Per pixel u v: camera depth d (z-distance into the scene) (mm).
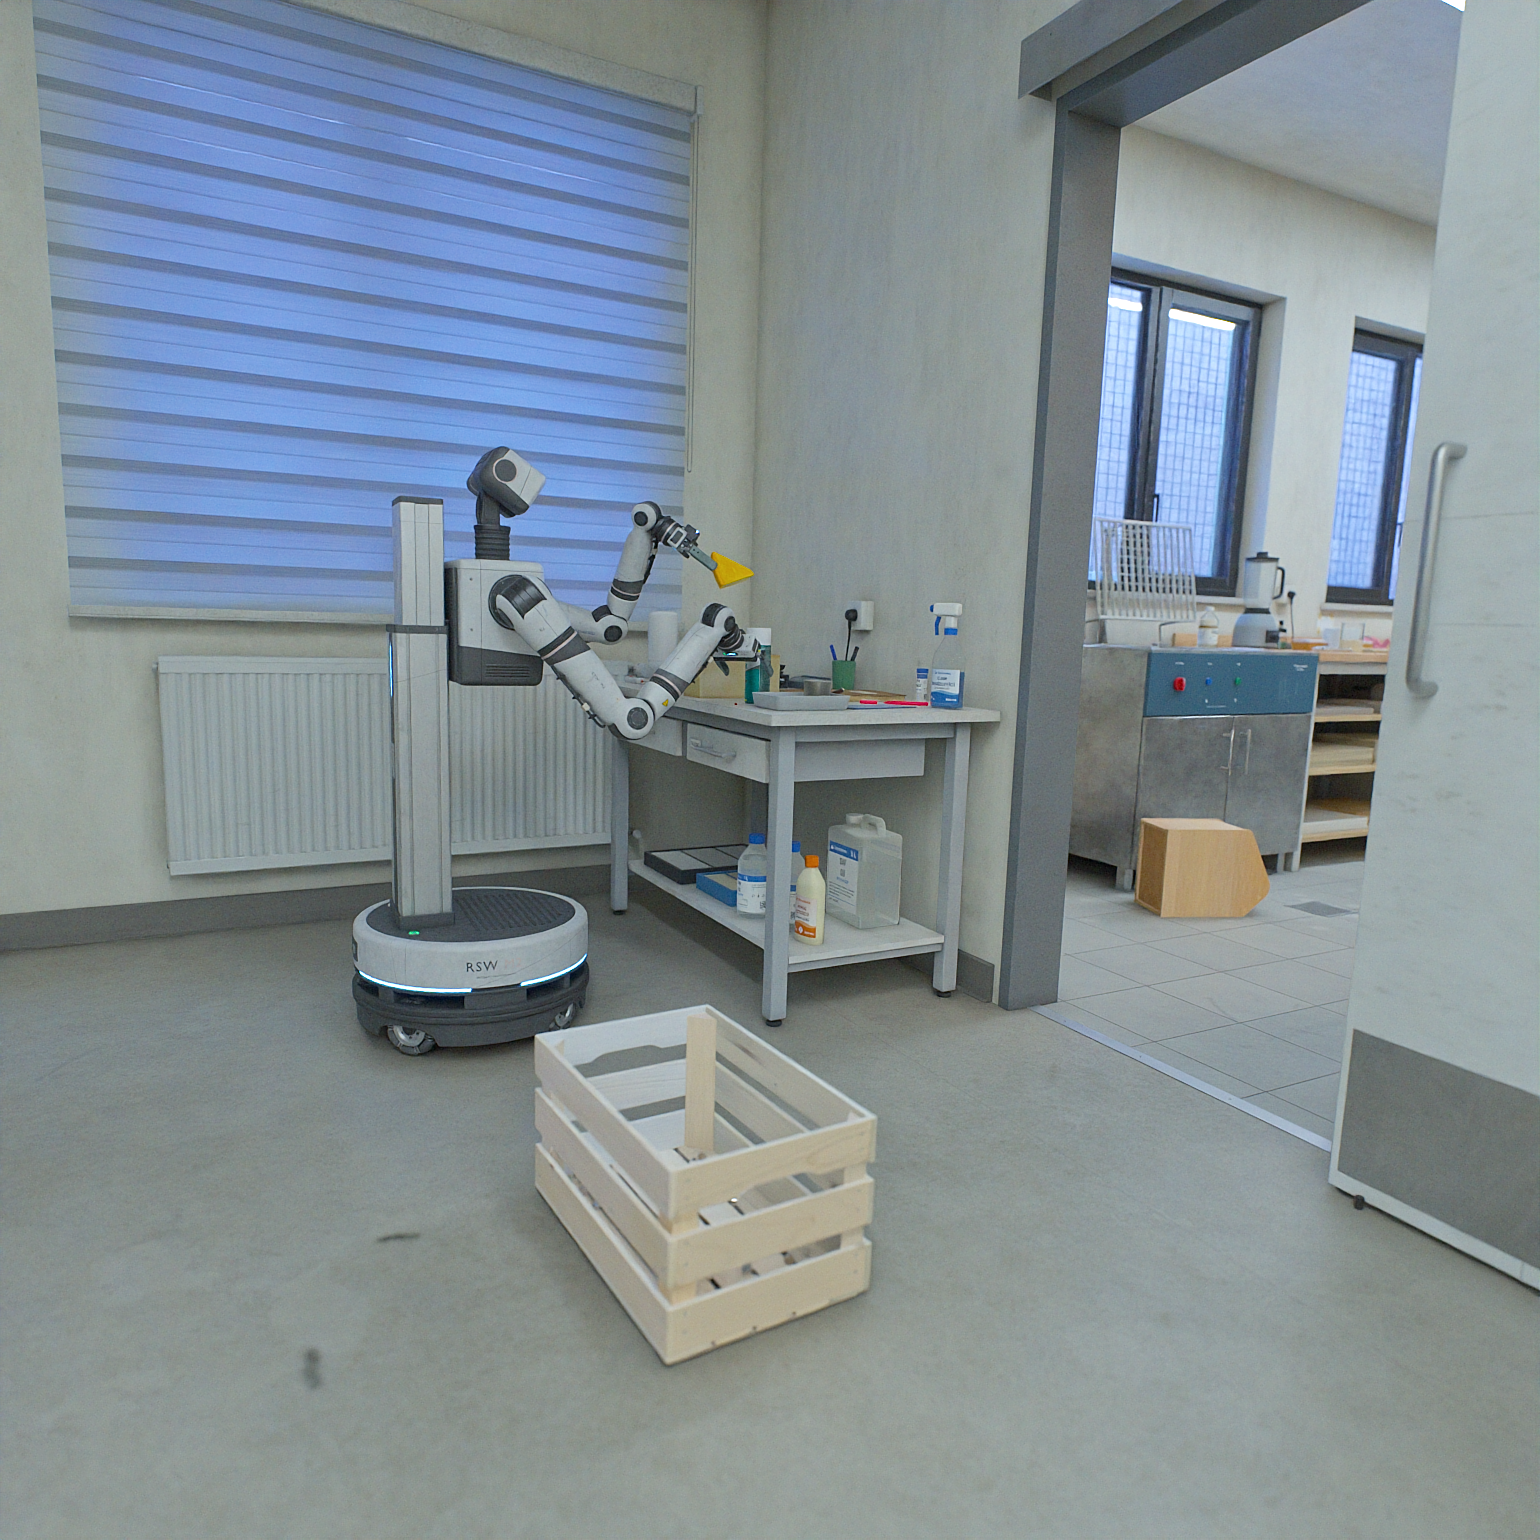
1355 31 3656
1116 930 3475
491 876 3548
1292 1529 1159
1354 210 5062
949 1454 1250
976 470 2736
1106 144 2461
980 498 2727
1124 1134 2061
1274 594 5186
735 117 3580
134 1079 2167
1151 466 4826
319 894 3301
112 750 2997
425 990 2263
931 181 2845
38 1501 1145
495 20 3190
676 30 3446
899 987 2862
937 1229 1716
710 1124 1904
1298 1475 1234
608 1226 1664
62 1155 1862
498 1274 1564
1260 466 5094
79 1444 1225
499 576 2277
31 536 2840
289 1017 2520
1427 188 4900
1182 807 4014
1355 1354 1447
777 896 2499
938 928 2782
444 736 2339
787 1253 1601
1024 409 2571
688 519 3707
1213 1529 1156
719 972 2938
